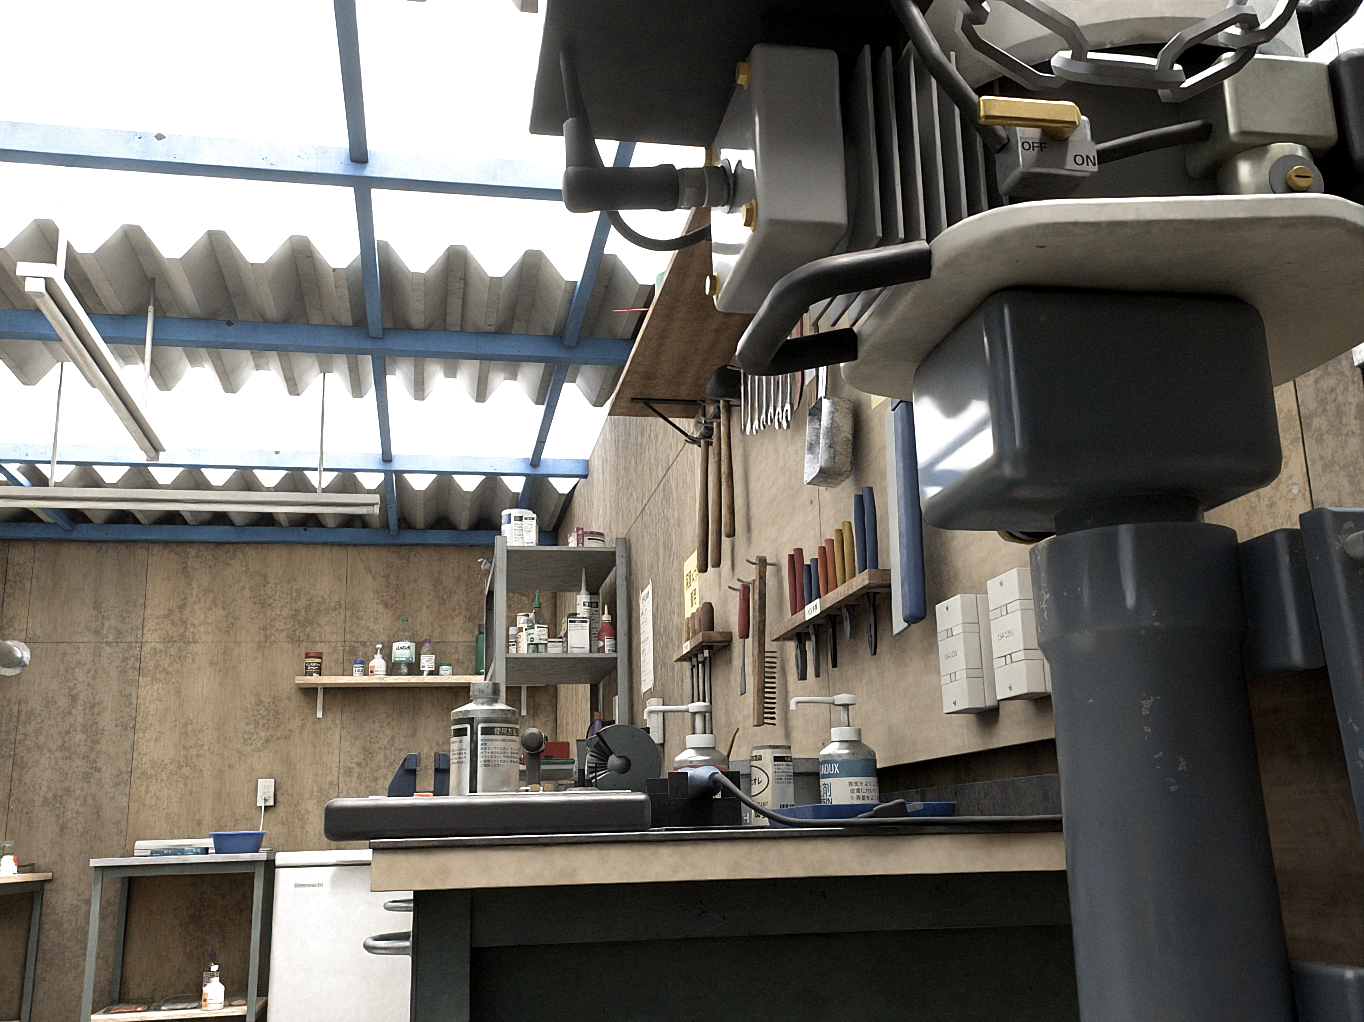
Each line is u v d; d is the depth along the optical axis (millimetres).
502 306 3912
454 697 6423
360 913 5577
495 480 6023
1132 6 514
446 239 3606
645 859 933
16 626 6137
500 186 3021
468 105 2988
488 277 3673
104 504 4370
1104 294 527
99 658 6168
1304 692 549
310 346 3947
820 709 2011
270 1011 5429
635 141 632
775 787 1619
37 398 4555
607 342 4123
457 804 971
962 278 516
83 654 6160
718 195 552
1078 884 513
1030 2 298
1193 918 482
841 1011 1000
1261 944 483
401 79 2755
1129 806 498
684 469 3360
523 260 3759
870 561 1677
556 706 6516
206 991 5456
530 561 4344
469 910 929
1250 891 487
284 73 2799
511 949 967
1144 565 511
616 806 997
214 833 5606
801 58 530
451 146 3141
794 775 1795
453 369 4616
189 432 4957
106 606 6229
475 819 971
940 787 1608
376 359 4161
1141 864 492
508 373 4669
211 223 3517
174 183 3227
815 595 1914
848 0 531
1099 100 534
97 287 3727
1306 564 505
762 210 511
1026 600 1267
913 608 1504
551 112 605
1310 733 545
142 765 6091
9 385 4656
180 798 6086
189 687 6210
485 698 1671
